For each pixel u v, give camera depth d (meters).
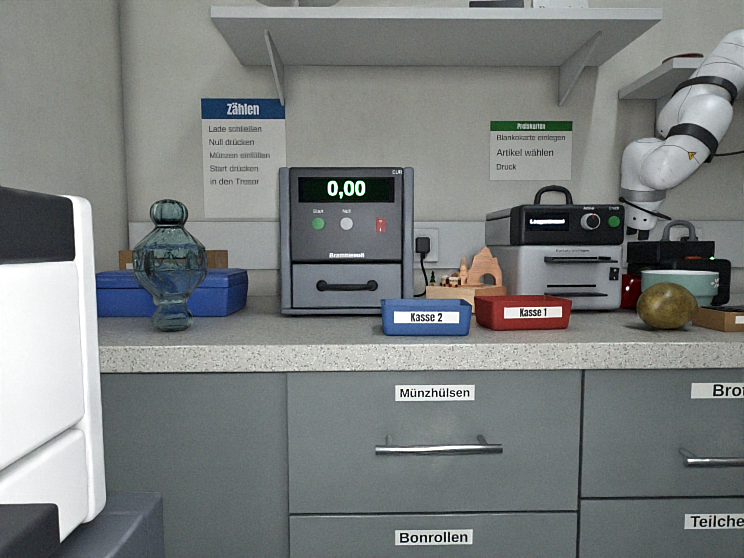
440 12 0.982
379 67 1.244
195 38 1.231
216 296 0.898
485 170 1.269
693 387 0.693
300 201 0.874
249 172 1.259
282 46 1.118
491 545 0.708
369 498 0.699
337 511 0.700
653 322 0.739
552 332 0.733
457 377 0.687
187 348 0.645
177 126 1.247
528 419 0.694
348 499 0.699
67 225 0.333
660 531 0.710
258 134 1.251
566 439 0.697
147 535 0.393
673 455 0.702
